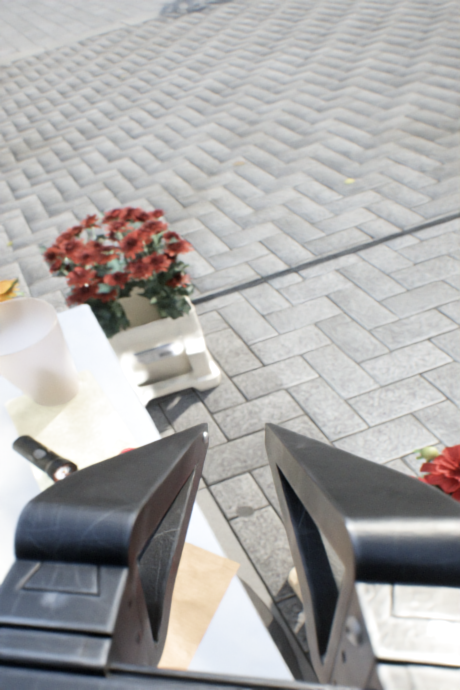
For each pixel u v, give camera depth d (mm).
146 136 2562
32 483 616
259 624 458
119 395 689
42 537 73
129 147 2506
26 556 74
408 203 1705
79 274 897
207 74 3052
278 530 1010
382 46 2788
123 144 2547
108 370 726
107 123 2807
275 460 125
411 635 57
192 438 122
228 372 1330
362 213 1717
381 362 1254
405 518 67
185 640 460
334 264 1554
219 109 2623
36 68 3969
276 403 1230
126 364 1143
